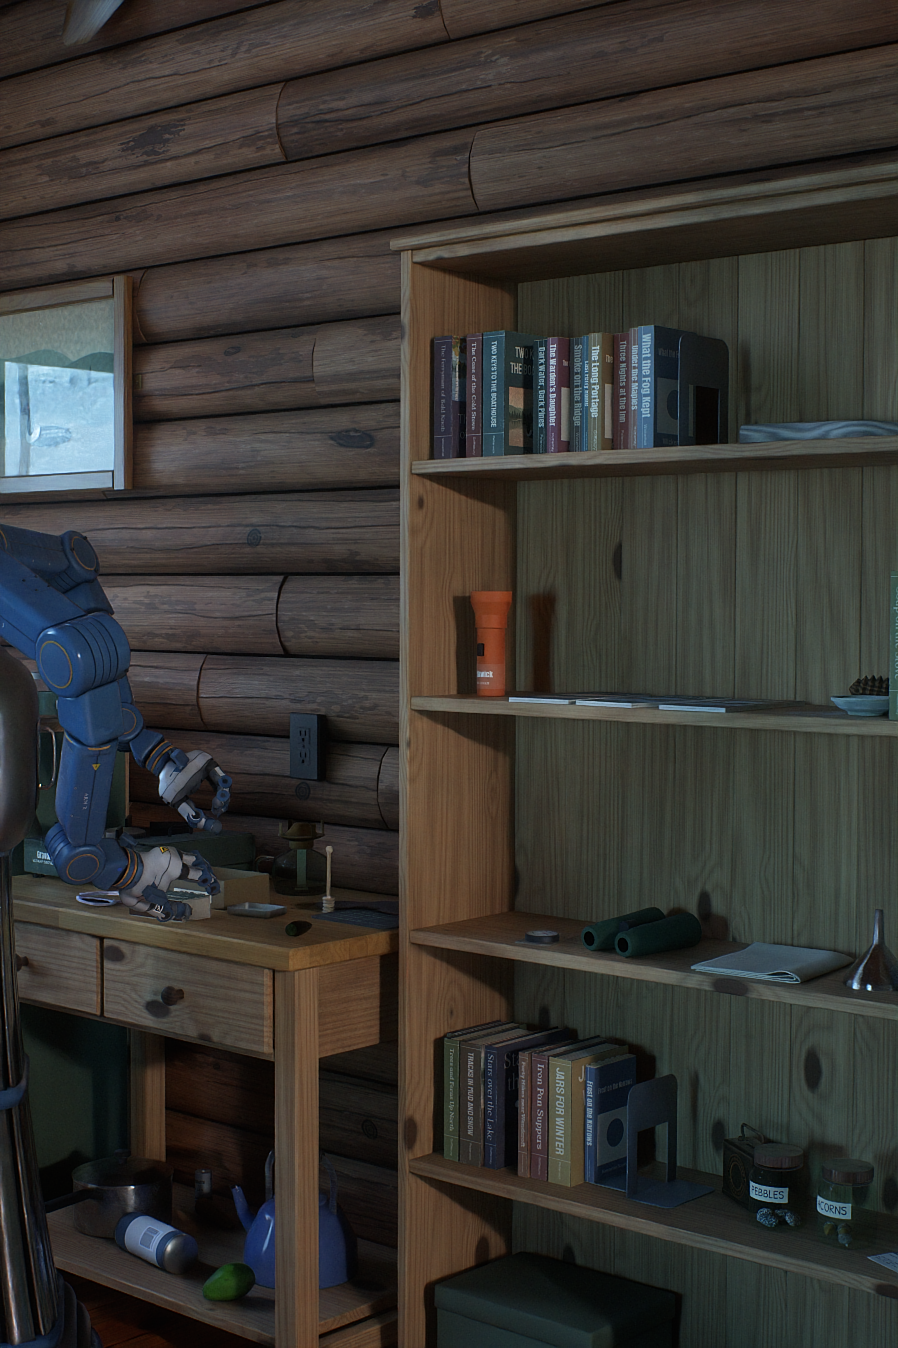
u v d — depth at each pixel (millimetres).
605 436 2848
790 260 2847
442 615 3072
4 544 3175
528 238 2842
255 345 3669
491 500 3152
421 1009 3064
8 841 2816
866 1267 2561
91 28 3885
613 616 3077
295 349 3593
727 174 3015
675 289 2981
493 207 3301
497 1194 2935
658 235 2749
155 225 3836
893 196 2463
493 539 3159
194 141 3749
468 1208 3165
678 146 3031
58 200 4060
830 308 2806
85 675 2533
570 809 3144
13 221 4178
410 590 3015
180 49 3783
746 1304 2949
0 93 4171
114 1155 3554
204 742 3800
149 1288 3234
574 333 3110
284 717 3643
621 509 3062
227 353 3715
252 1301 3178
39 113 4077
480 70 3282
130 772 3929
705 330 2948
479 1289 3030
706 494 2956
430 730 3059
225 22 3716
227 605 3730
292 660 3650
